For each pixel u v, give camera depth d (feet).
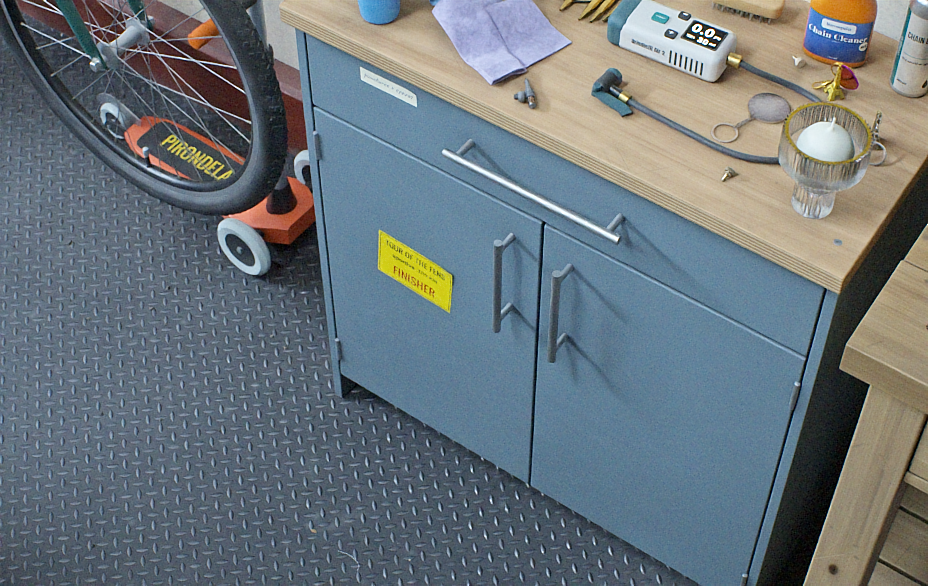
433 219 6.915
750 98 6.064
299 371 8.732
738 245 5.789
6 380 8.714
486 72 6.101
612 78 6.050
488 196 6.561
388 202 7.048
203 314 9.008
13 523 8.101
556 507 8.132
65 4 7.400
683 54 6.072
